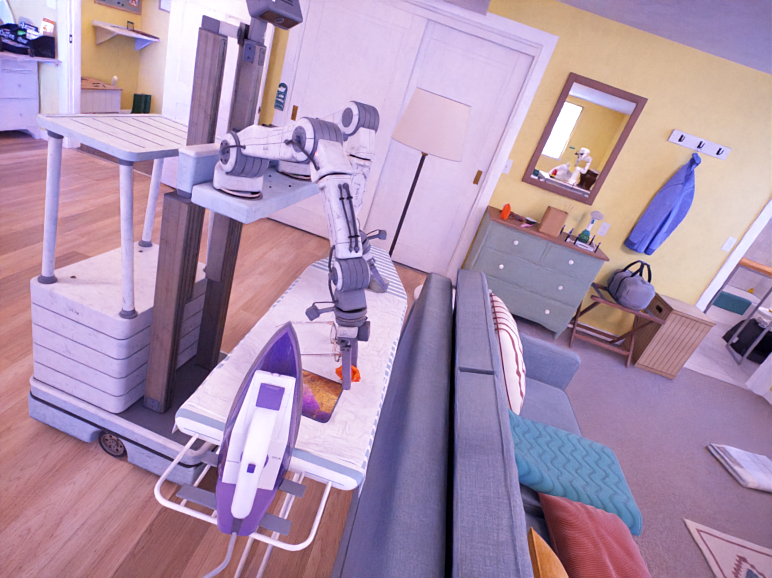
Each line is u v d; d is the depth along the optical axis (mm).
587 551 1255
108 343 1442
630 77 3364
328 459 807
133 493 1569
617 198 3715
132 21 5459
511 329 1834
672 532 2233
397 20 3450
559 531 1334
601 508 1514
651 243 3726
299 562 1537
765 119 3345
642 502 2359
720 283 3849
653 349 3781
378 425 1713
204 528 1539
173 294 1412
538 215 3864
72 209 3229
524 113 3550
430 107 2061
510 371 1803
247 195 1181
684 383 3895
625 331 4166
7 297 2233
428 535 853
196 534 1514
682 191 3526
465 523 841
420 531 856
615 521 1396
